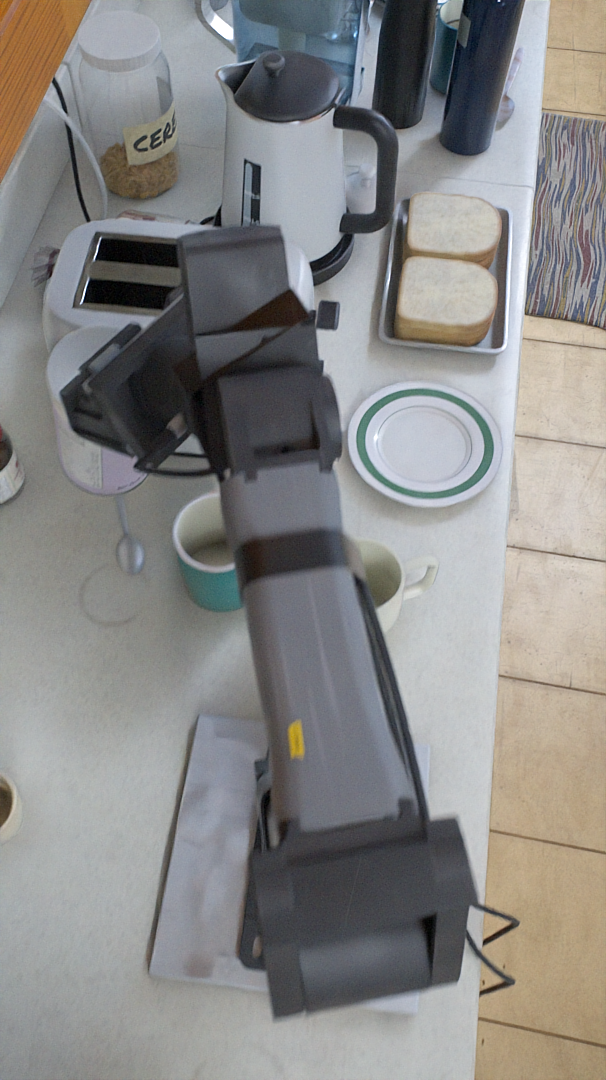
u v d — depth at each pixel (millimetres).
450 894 360
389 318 1107
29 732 849
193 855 783
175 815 812
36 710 860
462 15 1126
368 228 1100
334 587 421
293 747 387
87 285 879
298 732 390
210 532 923
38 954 756
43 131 1155
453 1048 724
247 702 864
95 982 746
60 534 956
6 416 1034
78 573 933
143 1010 736
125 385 604
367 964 403
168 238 910
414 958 406
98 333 713
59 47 417
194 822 797
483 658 888
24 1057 720
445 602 919
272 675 404
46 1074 714
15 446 1013
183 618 908
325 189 1050
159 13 1428
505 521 969
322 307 903
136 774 830
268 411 458
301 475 443
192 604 916
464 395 1037
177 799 819
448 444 1013
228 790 811
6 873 787
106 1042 725
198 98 1324
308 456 447
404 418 1031
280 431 459
